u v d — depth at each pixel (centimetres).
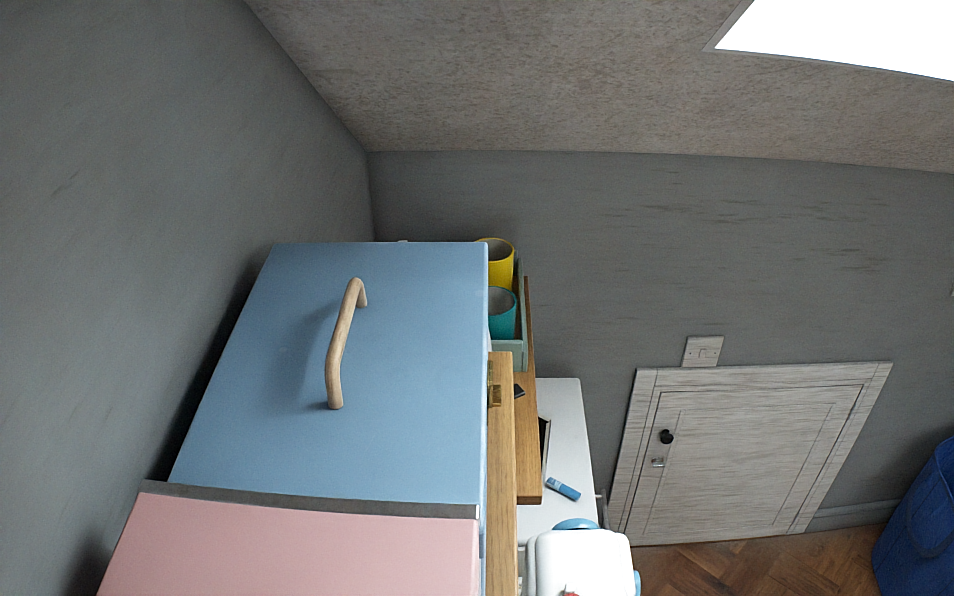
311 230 82.3
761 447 162.6
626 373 149.0
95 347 34.2
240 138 57.0
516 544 49.5
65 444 30.6
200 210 49.0
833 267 130.1
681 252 129.3
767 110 86.7
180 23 43.1
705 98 83.6
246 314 51.0
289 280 54.7
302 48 68.0
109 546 34.0
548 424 105.8
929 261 128.1
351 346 47.8
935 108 76.4
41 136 28.4
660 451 163.2
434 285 53.8
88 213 33.3
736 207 122.7
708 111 89.4
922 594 146.4
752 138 102.7
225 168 53.8
